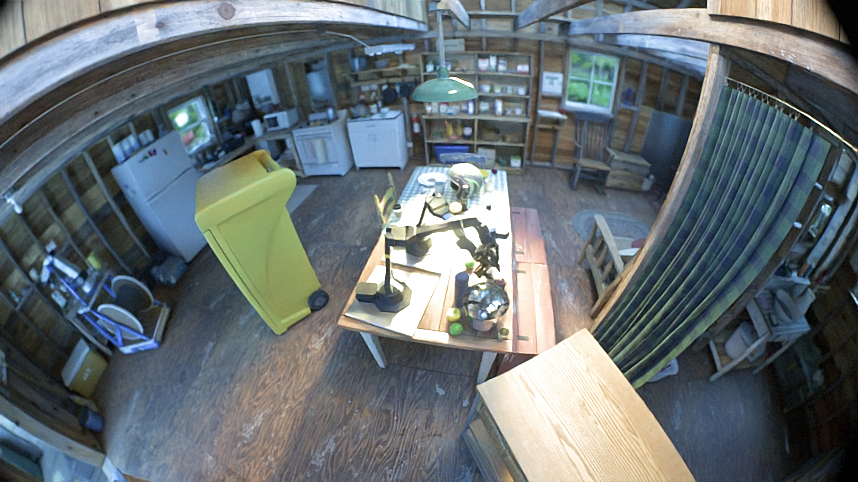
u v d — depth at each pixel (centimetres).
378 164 421.8
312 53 339.9
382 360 176.3
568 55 272.2
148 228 267.5
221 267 286.1
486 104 345.3
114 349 190.2
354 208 349.8
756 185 42.6
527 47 292.3
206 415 152.8
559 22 221.8
